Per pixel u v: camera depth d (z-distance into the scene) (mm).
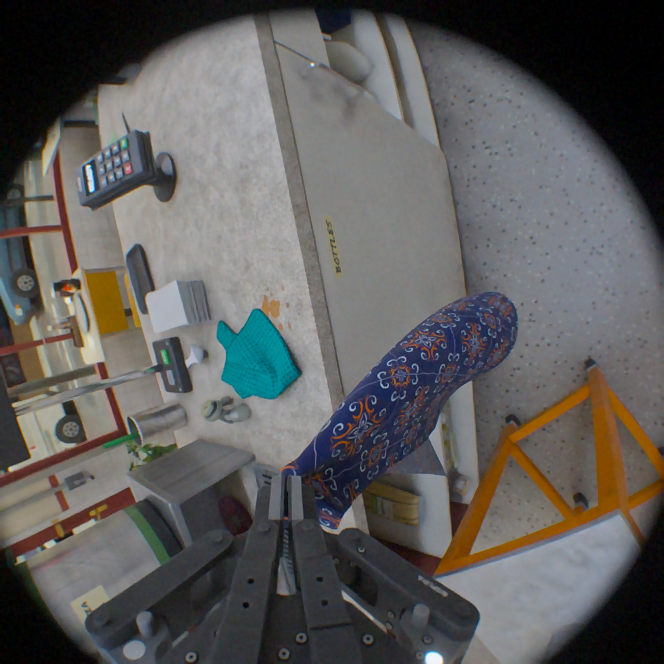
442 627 91
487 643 556
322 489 194
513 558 480
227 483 815
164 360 766
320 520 190
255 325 557
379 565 112
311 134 477
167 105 549
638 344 885
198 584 120
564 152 859
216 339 654
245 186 483
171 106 542
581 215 891
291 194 439
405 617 99
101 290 1574
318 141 490
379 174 639
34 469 2181
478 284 1161
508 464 1274
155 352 801
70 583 444
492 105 939
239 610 87
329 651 74
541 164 915
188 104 512
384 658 79
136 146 488
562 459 1131
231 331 602
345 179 545
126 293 2702
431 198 862
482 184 1048
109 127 723
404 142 743
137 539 543
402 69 971
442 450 946
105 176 515
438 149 938
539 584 460
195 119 511
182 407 850
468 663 1711
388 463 272
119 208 786
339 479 214
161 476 657
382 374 235
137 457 2328
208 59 452
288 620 91
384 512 1089
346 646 76
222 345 633
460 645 88
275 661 78
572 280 965
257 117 429
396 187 696
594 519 402
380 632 88
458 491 1201
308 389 524
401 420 259
